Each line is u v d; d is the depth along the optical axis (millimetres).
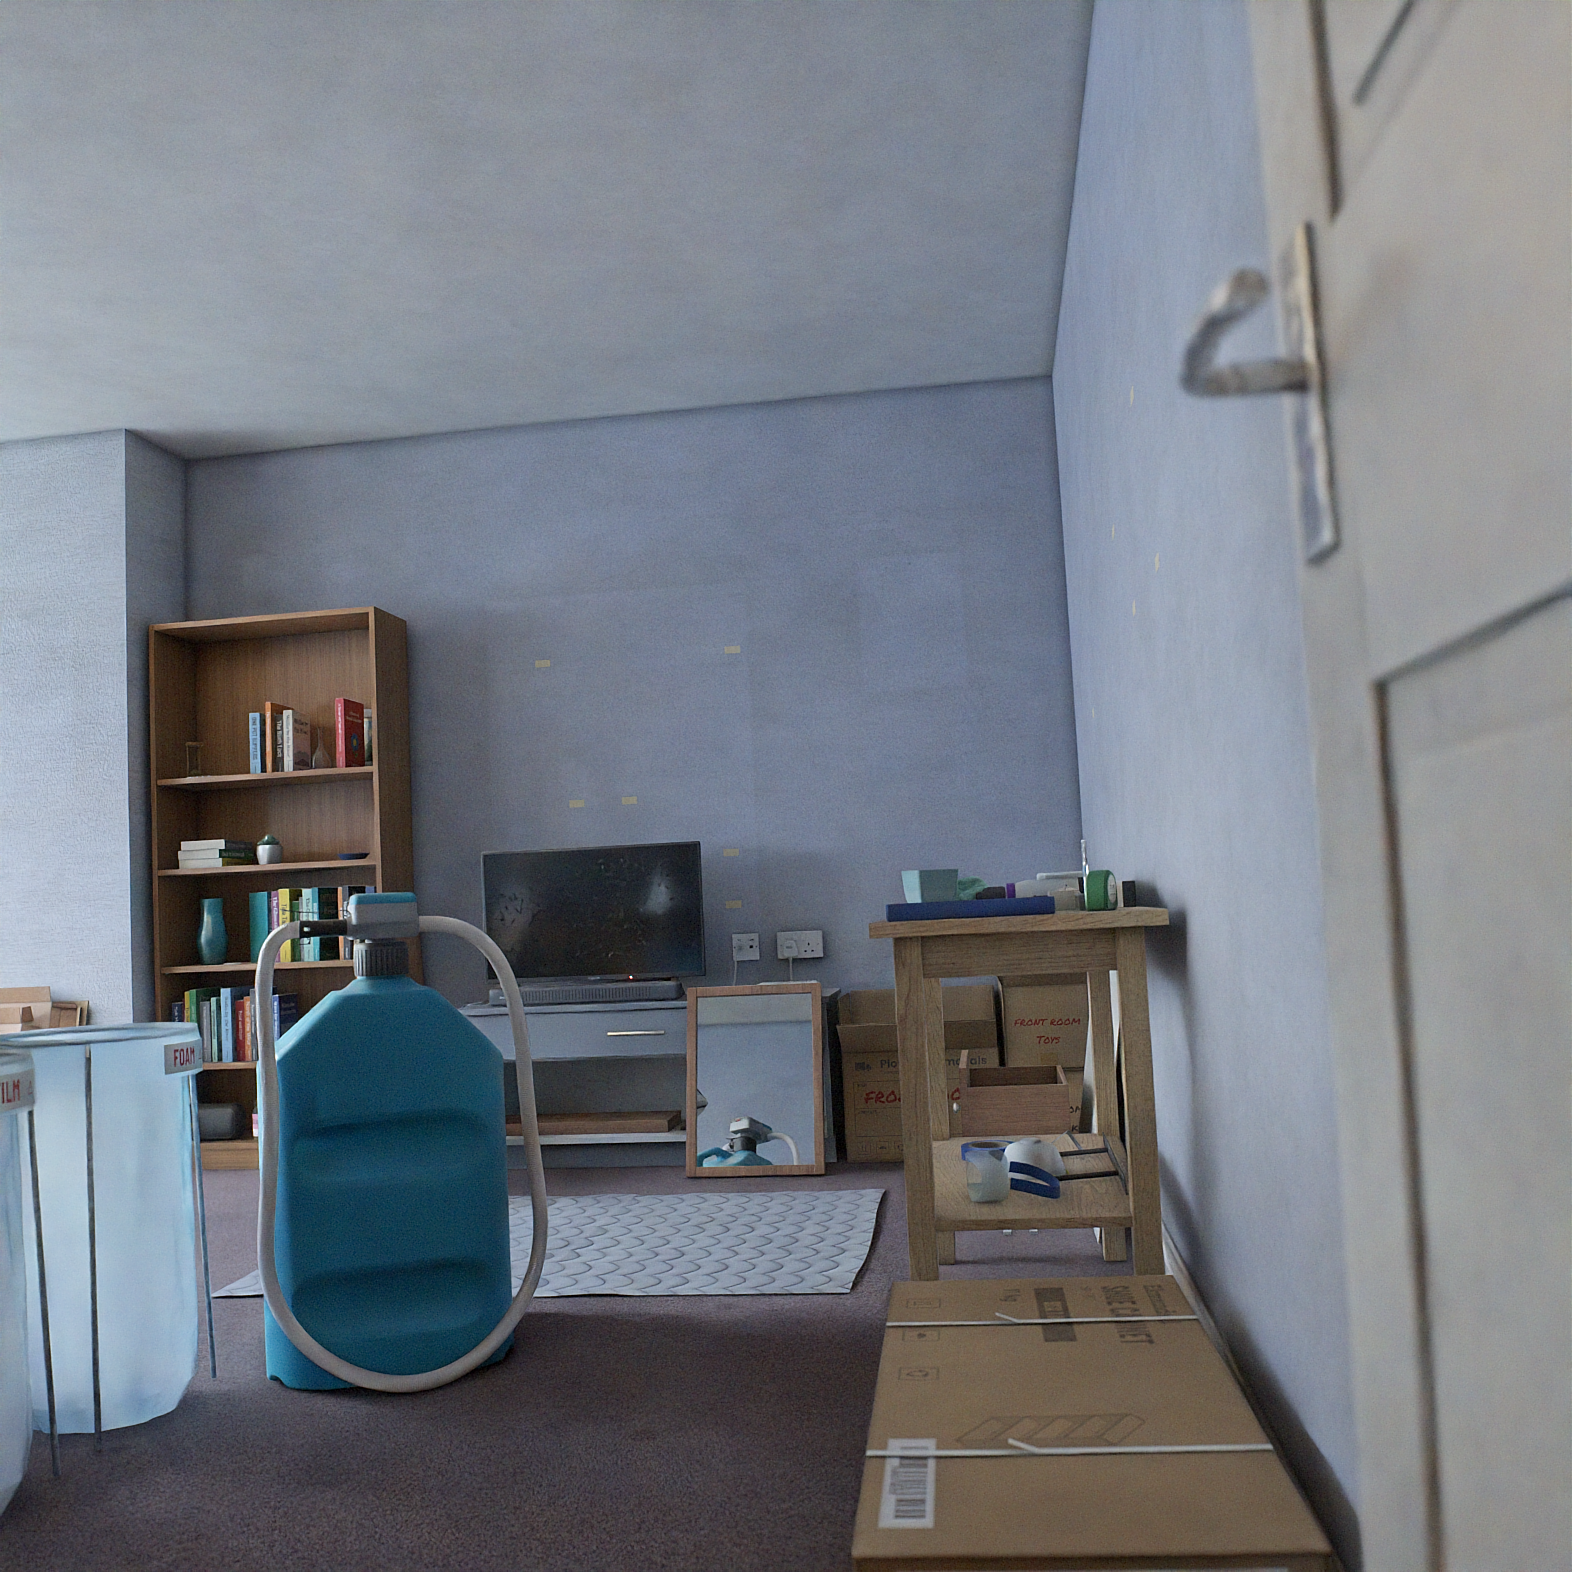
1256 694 1622
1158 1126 2911
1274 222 732
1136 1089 2347
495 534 5102
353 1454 2162
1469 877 524
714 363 4614
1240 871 1794
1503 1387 511
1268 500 1490
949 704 4839
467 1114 2573
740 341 4442
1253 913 1720
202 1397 2452
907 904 2404
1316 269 663
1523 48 426
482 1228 2570
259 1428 2290
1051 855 4760
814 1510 1892
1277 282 734
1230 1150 1993
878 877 4835
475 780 5053
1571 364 411
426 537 5137
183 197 3368
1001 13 2815
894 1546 1275
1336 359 641
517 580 5079
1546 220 420
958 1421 1579
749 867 4898
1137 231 2391
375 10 2705
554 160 3302
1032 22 2849
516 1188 4250
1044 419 4857
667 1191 4105
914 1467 1454
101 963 4793
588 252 3782
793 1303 2892
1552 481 429
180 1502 1997
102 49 2768
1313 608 706
